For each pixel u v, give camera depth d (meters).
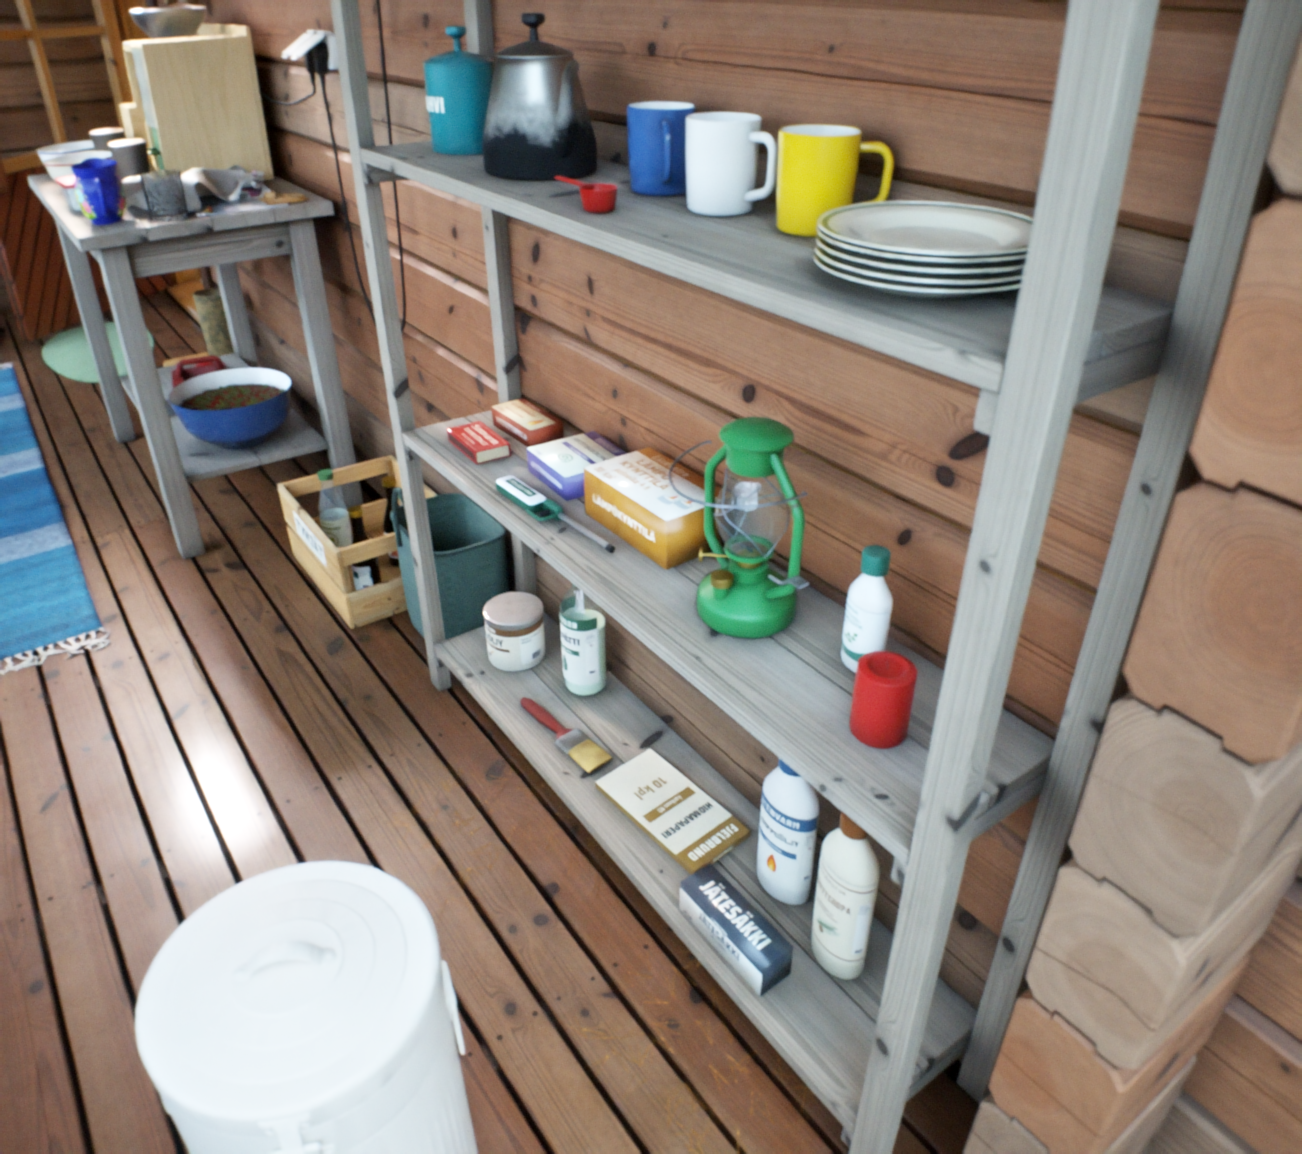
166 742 1.845
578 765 1.616
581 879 1.566
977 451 0.971
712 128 0.982
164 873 1.611
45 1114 1.223
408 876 1.572
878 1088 1.037
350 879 0.876
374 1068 0.726
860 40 0.936
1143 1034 0.738
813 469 1.187
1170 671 0.629
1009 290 0.791
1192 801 0.644
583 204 1.045
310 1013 0.752
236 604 2.248
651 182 1.112
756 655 1.122
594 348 1.547
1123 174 0.557
